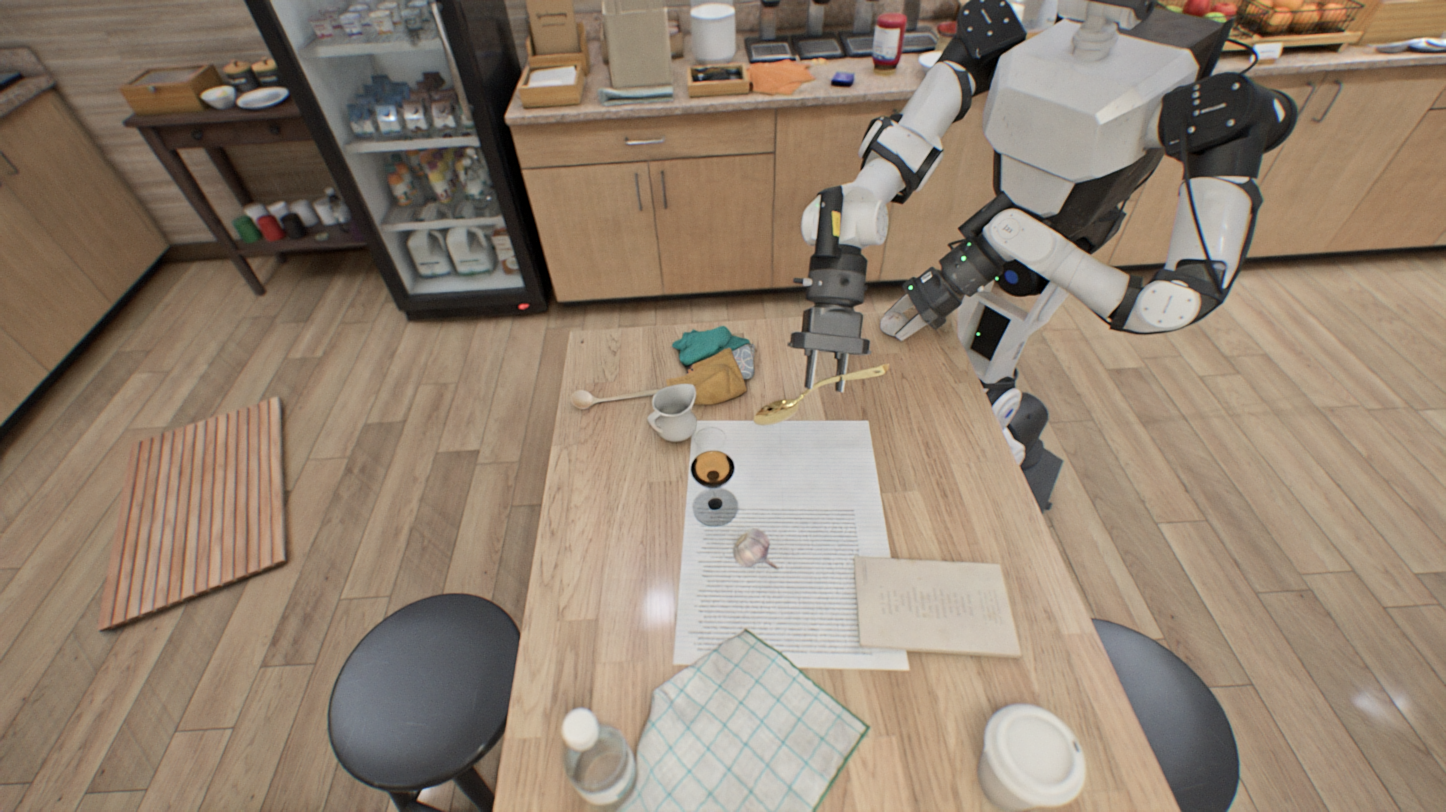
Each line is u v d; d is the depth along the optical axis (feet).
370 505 7.263
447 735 3.466
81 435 8.226
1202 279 3.153
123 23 8.366
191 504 7.231
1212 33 3.424
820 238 3.173
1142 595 6.122
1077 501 6.859
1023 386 8.028
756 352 4.096
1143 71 3.254
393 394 8.465
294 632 6.272
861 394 3.805
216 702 5.848
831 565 3.058
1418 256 9.413
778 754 2.514
